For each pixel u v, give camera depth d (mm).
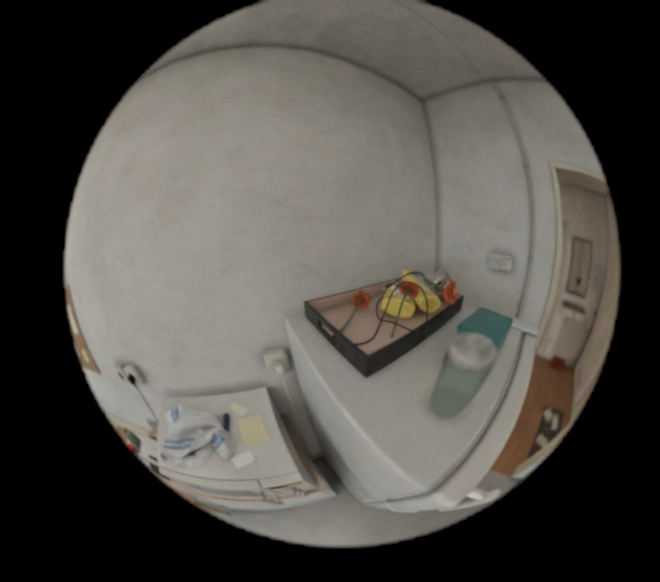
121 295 222
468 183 679
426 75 443
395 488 95
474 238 721
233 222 423
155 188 260
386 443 142
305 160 488
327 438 396
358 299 526
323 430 409
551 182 267
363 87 509
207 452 170
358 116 538
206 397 382
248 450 240
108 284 176
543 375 836
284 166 461
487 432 104
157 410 257
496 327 253
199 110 252
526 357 202
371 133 584
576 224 619
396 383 252
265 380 550
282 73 337
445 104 589
